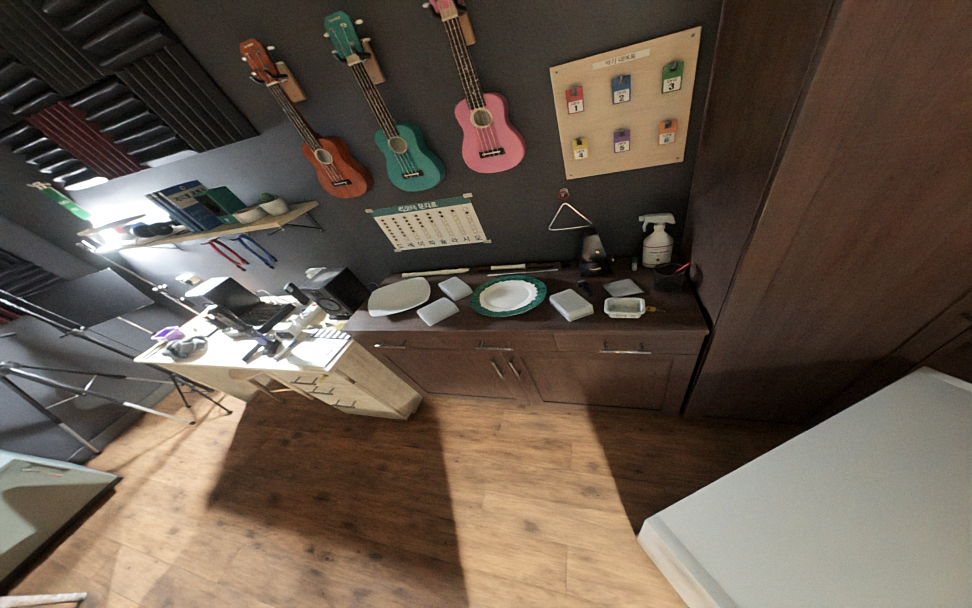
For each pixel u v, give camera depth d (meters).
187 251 1.765
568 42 0.736
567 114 0.845
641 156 0.896
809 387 0.956
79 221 1.725
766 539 0.541
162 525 1.548
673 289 0.983
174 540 1.471
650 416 1.429
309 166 1.152
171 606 1.252
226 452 1.833
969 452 0.572
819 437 0.645
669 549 0.566
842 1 0.340
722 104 0.670
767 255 0.608
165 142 1.139
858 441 0.624
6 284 1.809
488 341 1.111
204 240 1.649
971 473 0.549
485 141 0.879
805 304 0.698
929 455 0.582
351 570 1.210
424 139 0.989
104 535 1.577
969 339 0.682
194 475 1.751
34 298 1.795
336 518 1.382
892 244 0.552
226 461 1.779
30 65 0.998
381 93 0.903
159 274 2.049
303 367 1.271
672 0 0.652
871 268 0.597
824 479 0.589
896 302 0.648
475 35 0.758
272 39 0.845
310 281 1.398
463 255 1.377
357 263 1.563
